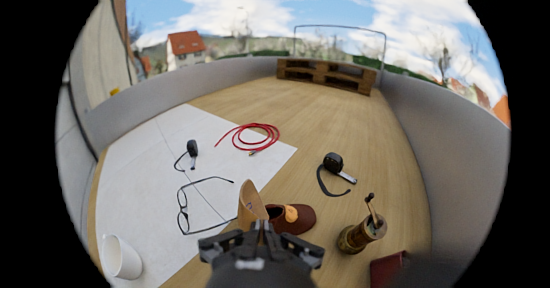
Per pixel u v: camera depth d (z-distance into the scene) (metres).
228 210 0.242
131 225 0.123
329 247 0.177
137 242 0.099
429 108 0.311
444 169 0.171
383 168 0.339
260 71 1.652
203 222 0.207
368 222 0.153
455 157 0.133
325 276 0.128
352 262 0.142
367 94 1.133
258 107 0.744
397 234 0.161
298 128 0.544
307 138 0.483
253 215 0.170
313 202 0.268
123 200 0.165
